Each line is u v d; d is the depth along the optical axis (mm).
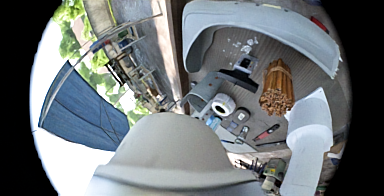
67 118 767
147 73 2450
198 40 202
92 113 2231
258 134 299
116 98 18091
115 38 1625
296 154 72
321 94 54
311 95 78
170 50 1541
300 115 95
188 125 50
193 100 277
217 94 304
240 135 303
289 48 82
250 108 251
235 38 149
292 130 103
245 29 121
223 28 148
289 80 82
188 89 437
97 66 3702
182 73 317
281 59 106
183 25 144
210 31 164
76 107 1424
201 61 255
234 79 111
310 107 75
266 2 275
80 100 1673
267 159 1773
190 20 131
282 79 86
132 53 3253
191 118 61
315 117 57
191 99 270
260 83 177
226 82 254
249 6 61
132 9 1162
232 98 281
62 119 567
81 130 1049
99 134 1741
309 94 84
